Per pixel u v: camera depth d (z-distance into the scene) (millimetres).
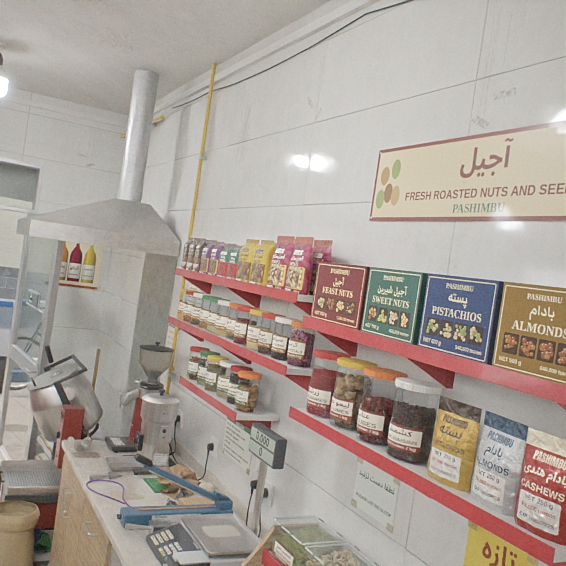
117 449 3388
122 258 5181
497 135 1730
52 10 3239
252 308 2630
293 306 2612
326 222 2466
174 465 3075
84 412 3710
